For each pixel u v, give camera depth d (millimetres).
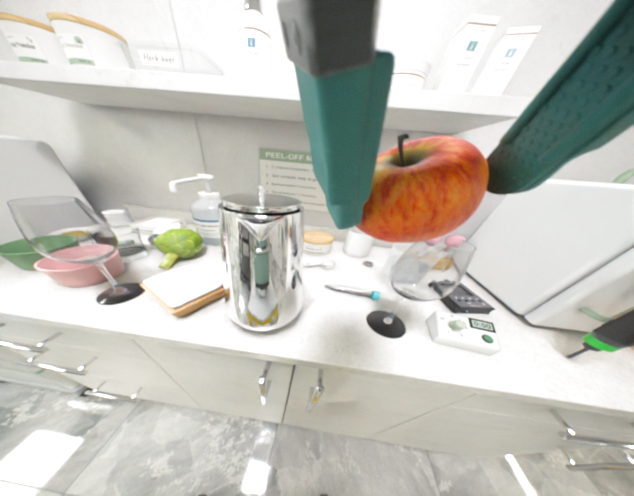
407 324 347
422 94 293
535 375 277
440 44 378
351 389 374
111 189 689
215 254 524
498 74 308
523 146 81
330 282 448
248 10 316
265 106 372
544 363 296
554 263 342
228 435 726
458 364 282
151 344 353
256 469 654
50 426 706
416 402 375
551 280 341
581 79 60
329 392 403
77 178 677
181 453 673
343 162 55
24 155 494
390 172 85
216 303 353
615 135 64
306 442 728
